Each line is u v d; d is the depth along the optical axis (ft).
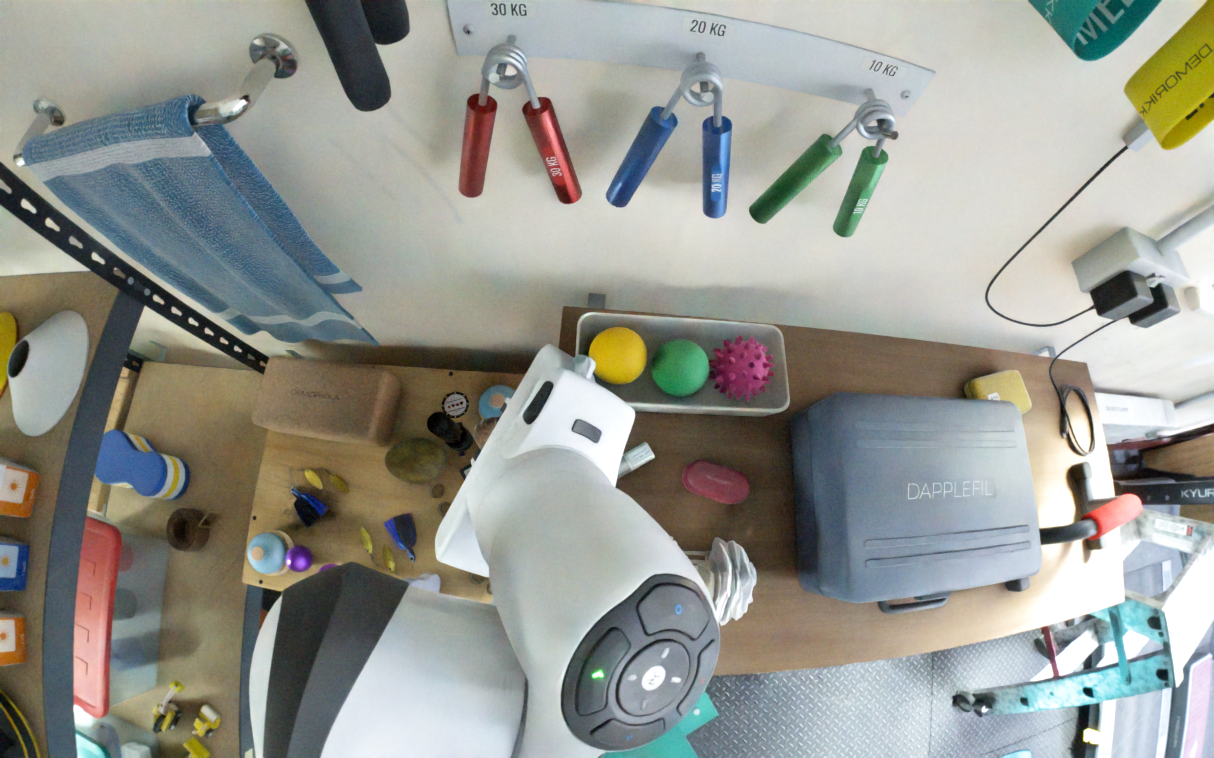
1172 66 0.473
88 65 0.659
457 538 1.018
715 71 0.807
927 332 2.079
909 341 1.843
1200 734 2.926
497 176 1.250
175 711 1.820
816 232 1.426
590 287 1.862
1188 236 0.980
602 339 1.487
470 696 0.531
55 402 1.123
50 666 0.858
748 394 1.546
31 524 0.992
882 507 1.262
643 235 1.508
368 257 1.663
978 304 1.767
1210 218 0.878
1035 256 1.382
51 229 0.961
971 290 1.666
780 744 3.574
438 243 1.578
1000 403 1.428
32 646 0.841
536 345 2.494
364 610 0.523
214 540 2.259
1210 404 3.021
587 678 0.433
